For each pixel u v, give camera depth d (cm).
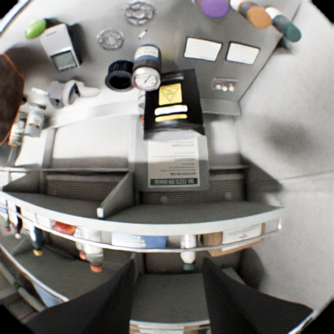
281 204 27.2
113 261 45.0
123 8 13.4
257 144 40.5
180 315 18.5
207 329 15.5
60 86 30.5
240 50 23.1
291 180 23.9
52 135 57.7
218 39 21.6
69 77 30.2
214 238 23.8
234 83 36.7
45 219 25.5
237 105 47.2
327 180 12.2
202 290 28.6
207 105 47.4
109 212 25.0
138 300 24.6
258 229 24.0
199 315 17.6
